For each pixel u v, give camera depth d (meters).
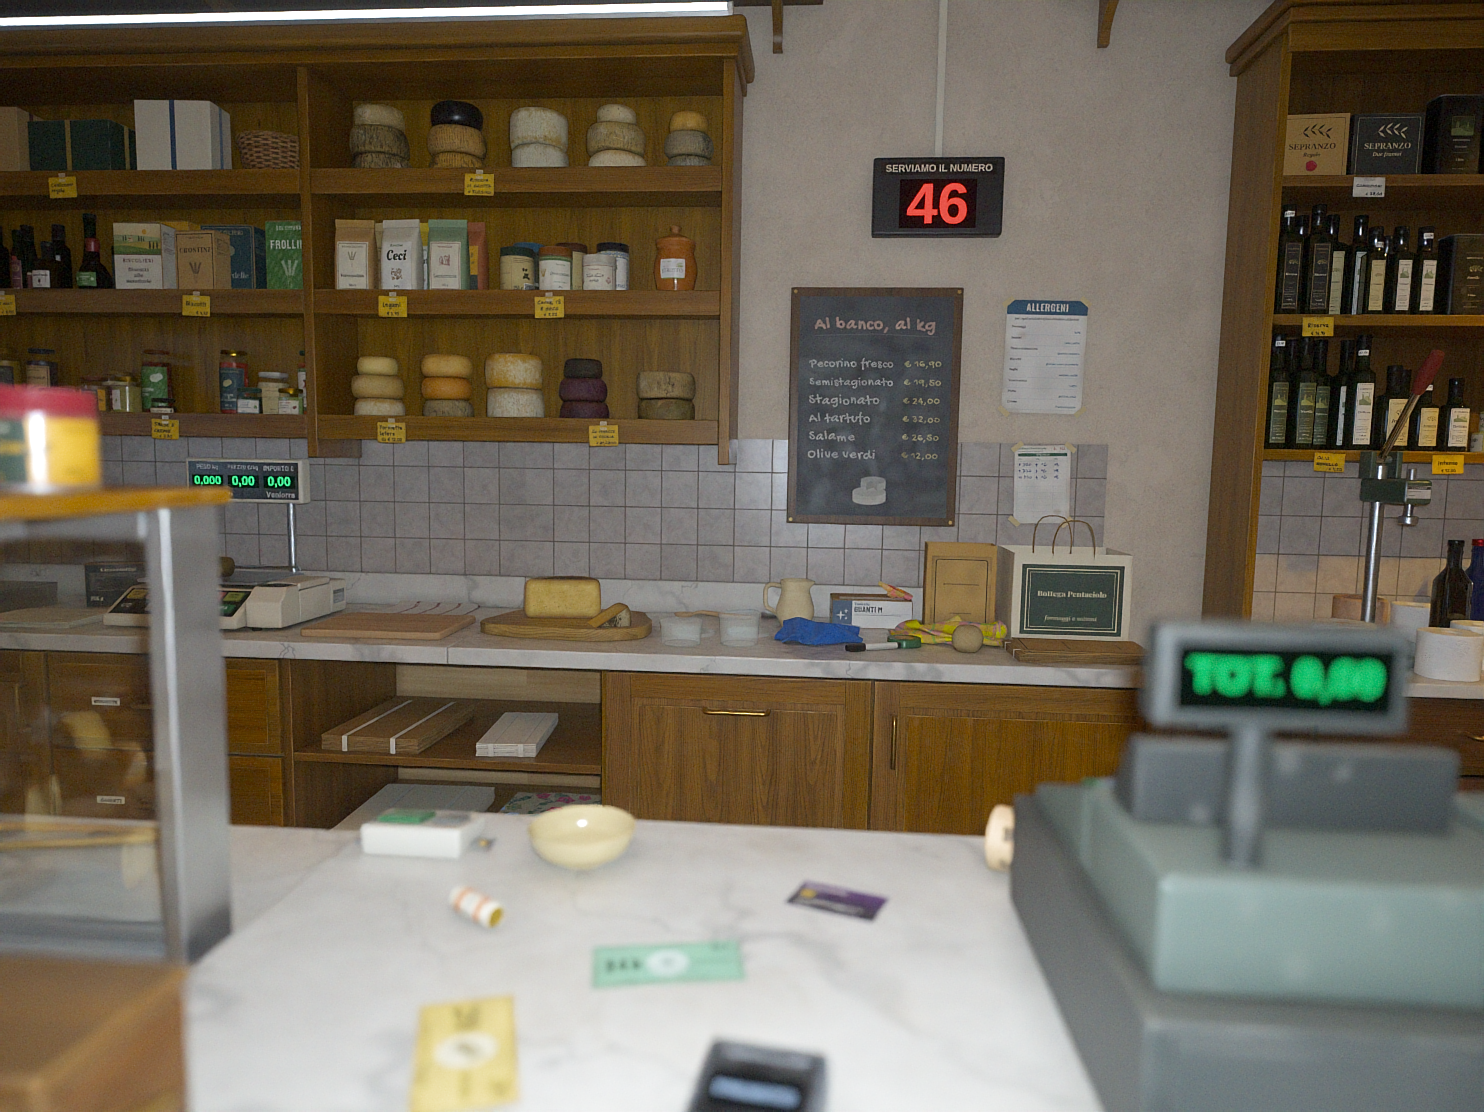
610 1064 0.651
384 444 2.734
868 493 2.620
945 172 2.497
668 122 2.575
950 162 2.494
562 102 2.593
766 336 2.622
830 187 2.569
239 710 2.223
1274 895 0.540
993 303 2.564
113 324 2.761
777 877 0.948
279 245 2.615
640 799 2.162
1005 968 0.784
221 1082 0.625
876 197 2.518
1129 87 2.482
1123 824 0.627
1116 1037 0.573
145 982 0.492
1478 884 0.543
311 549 2.784
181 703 0.788
